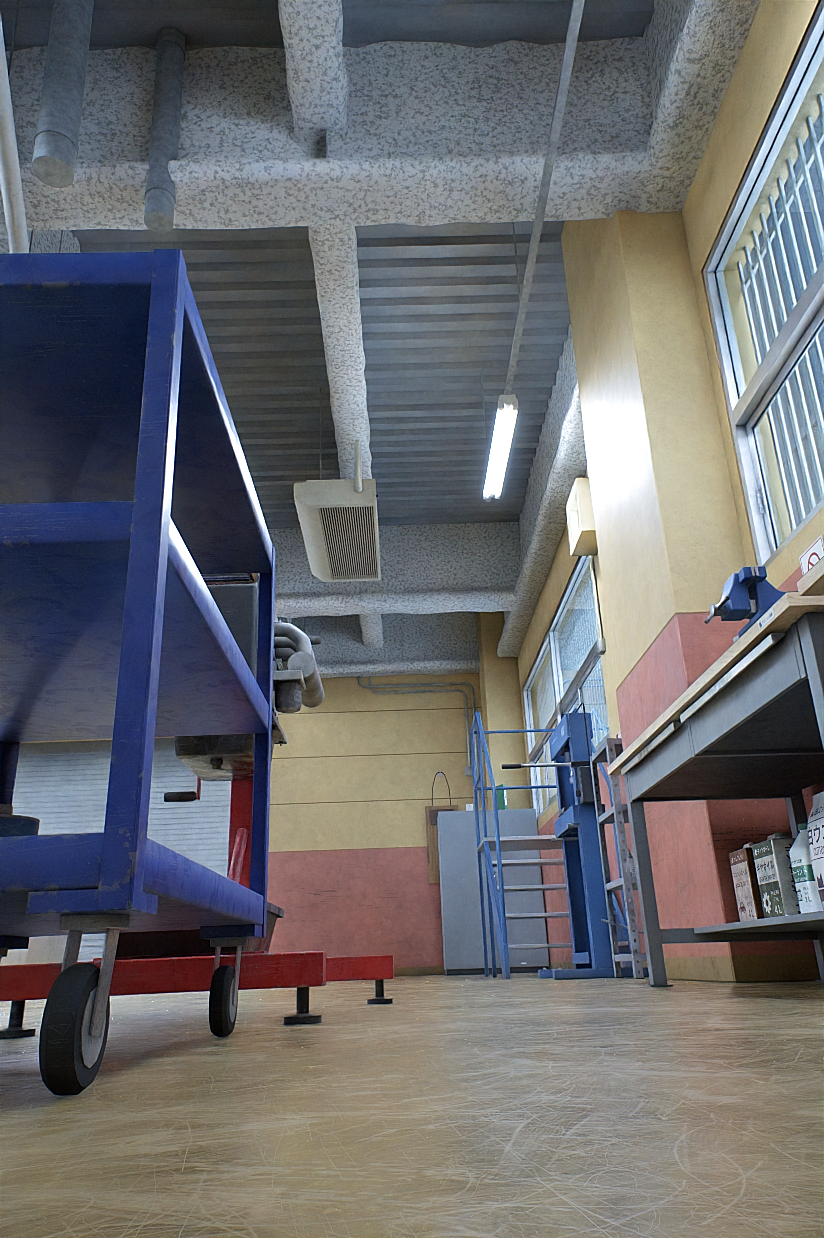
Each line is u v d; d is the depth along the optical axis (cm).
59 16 442.5
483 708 1184.6
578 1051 95.7
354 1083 75.2
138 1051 118.8
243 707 147.0
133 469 138.0
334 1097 67.4
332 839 1148.5
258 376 766.0
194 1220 35.4
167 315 99.6
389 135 476.7
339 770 1180.9
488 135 480.6
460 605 996.8
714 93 420.6
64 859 78.5
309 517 761.6
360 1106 62.5
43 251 565.1
